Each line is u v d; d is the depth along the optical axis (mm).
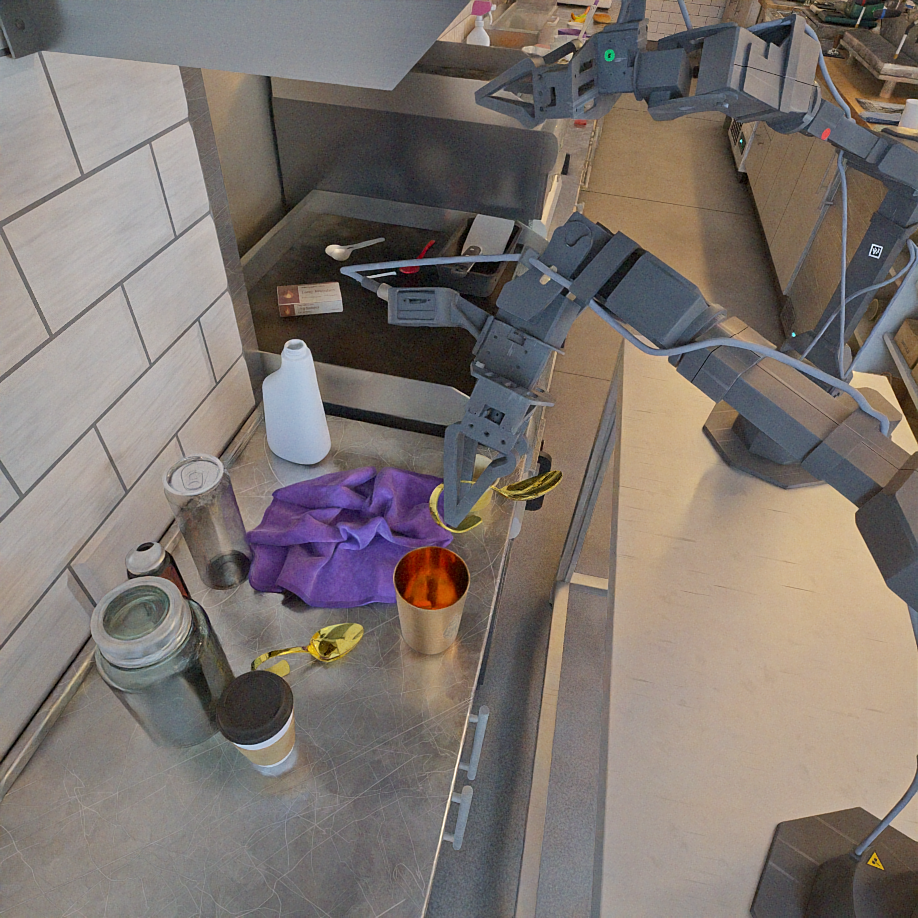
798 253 2777
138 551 616
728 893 539
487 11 2211
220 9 420
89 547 642
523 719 1547
